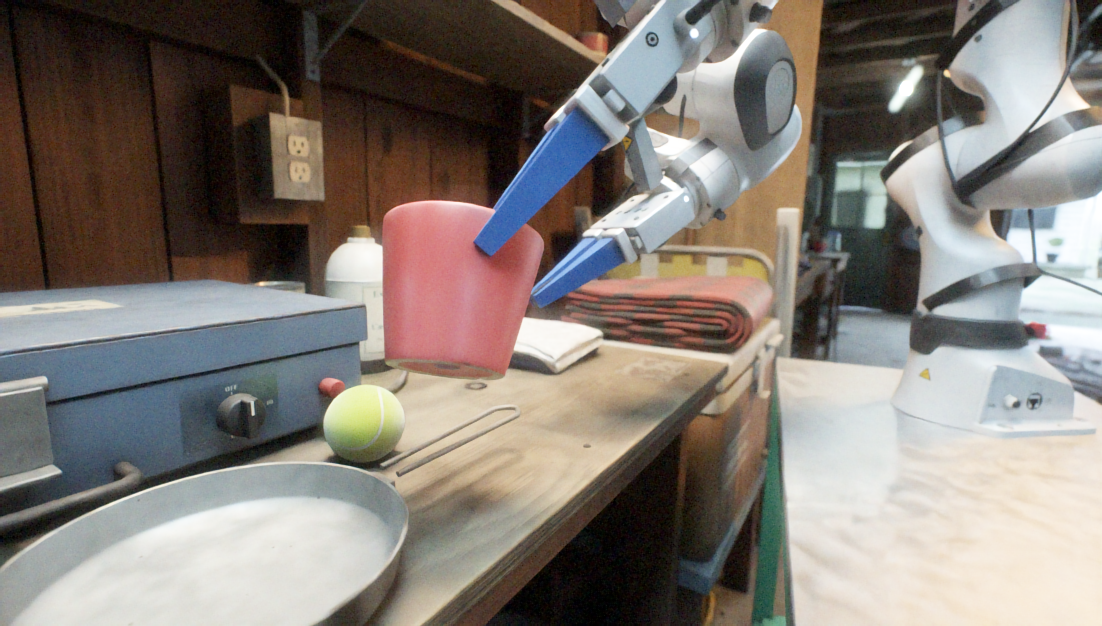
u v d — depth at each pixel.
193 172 0.816
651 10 0.306
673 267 1.558
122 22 0.690
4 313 0.425
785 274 1.371
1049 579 0.380
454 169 1.308
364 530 0.353
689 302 0.953
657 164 0.551
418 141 1.197
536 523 0.370
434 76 1.157
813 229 6.327
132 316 0.428
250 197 0.805
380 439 0.434
